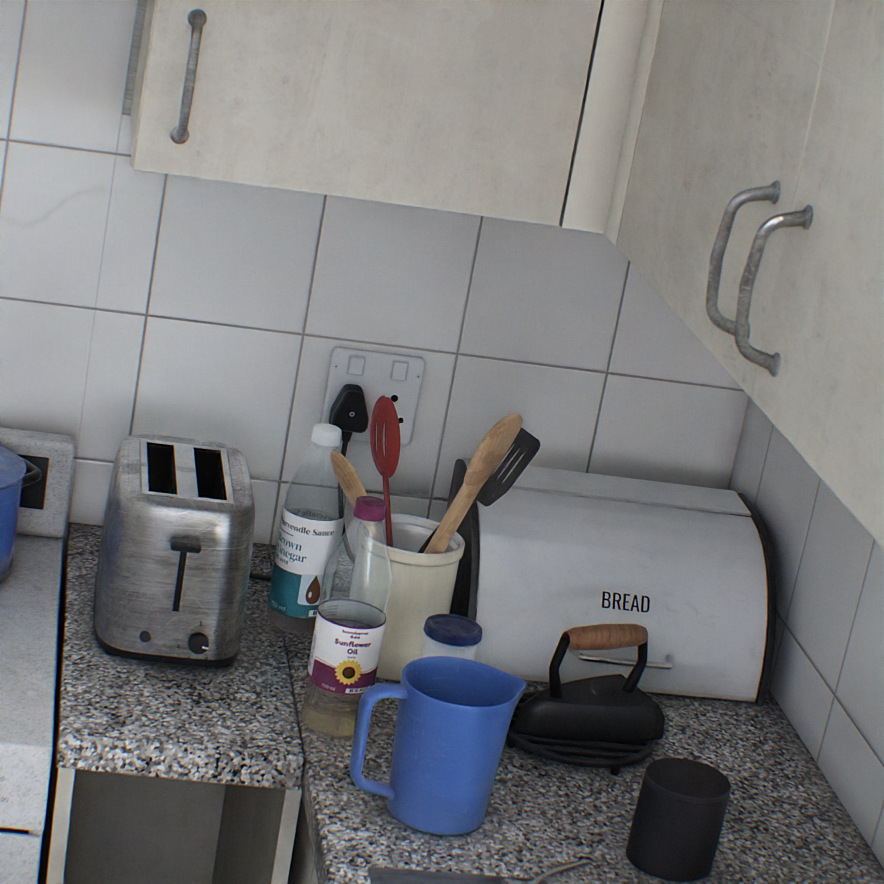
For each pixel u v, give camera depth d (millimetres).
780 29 1868
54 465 2654
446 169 2346
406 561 2421
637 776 2340
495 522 2561
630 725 2375
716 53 2050
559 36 2316
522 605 2520
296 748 2264
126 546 2352
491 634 2511
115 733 2221
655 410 2826
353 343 2735
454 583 2482
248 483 2458
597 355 2789
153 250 2657
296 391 2745
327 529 2510
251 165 2313
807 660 2516
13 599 2492
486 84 2322
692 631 2555
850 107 1677
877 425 1553
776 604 2583
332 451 2400
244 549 2380
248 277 2687
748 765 2414
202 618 2380
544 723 2349
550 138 2352
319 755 2258
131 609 2367
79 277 2654
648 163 2248
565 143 2356
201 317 2695
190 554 2356
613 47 2330
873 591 2345
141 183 2627
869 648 2335
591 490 2667
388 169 2337
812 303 1716
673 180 2149
